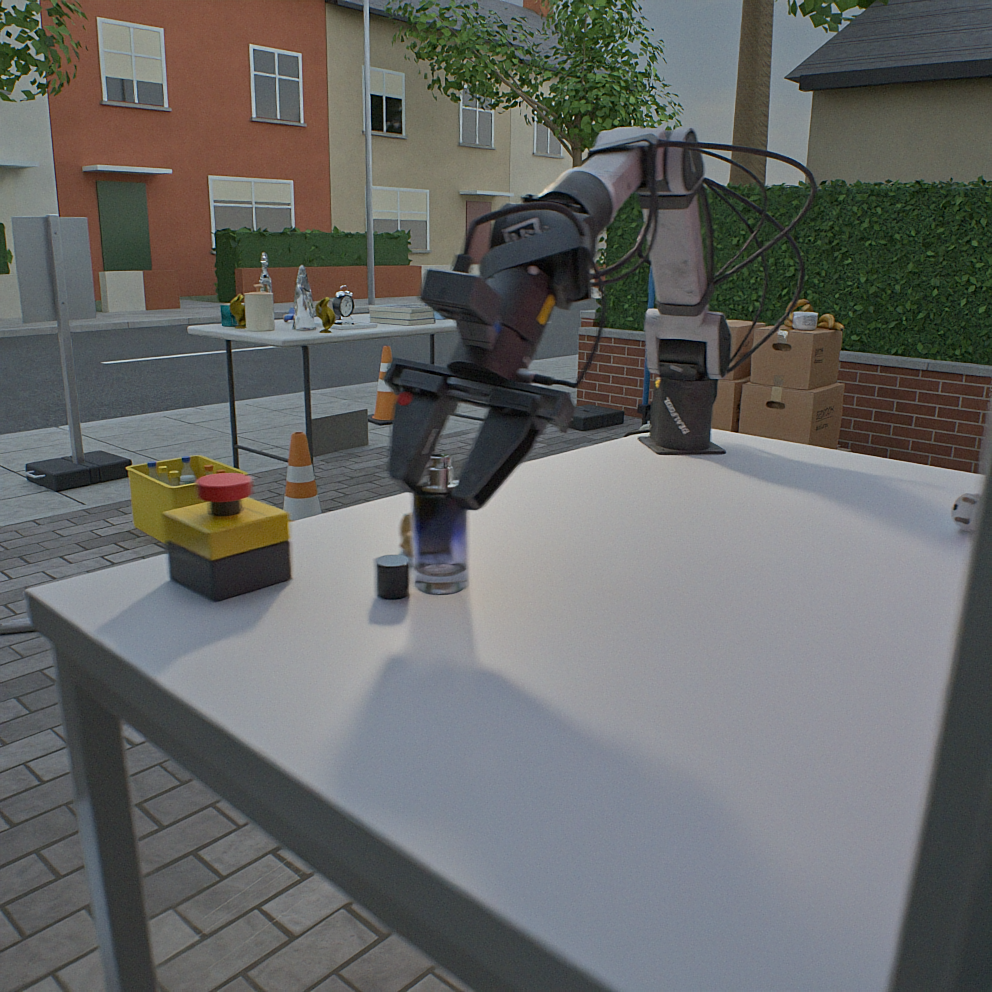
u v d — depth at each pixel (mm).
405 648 569
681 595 662
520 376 655
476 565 716
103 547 3231
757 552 757
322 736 466
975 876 215
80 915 1461
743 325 4274
